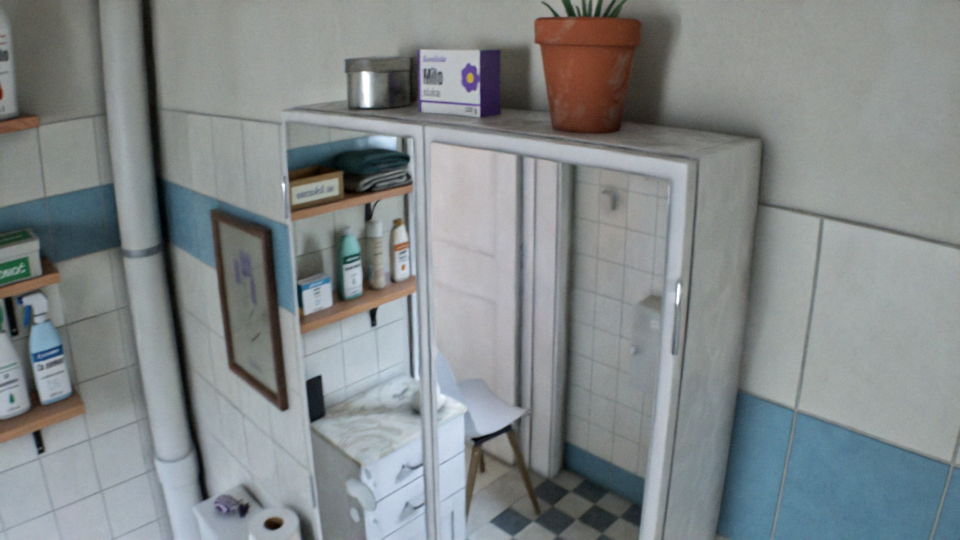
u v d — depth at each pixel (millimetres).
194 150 1431
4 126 1250
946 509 471
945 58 422
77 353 1607
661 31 597
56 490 1605
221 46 1252
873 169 482
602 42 523
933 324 462
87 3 1471
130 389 1734
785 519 589
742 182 523
